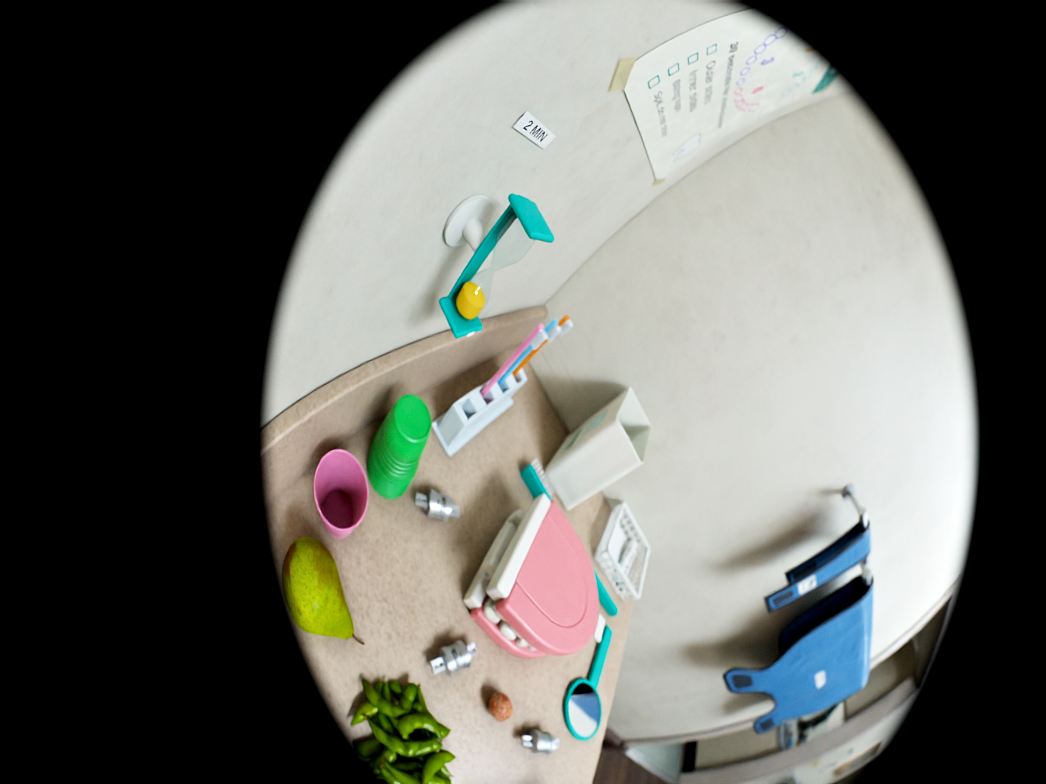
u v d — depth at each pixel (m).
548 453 0.593
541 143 0.179
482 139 0.135
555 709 0.357
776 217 0.432
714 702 0.947
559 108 0.155
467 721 0.244
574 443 0.558
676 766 1.705
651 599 0.806
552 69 0.115
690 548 0.714
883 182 0.309
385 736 0.135
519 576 0.309
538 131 0.164
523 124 0.147
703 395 0.584
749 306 0.504
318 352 0.133
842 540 0.533
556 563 0.368
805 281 0.456
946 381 0.378
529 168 0.200
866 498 0.550
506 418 0.520
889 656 1.188
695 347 0.557
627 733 1.208
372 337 0.199
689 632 0.822
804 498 0.597
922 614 0.591
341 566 0.190
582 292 0.573
